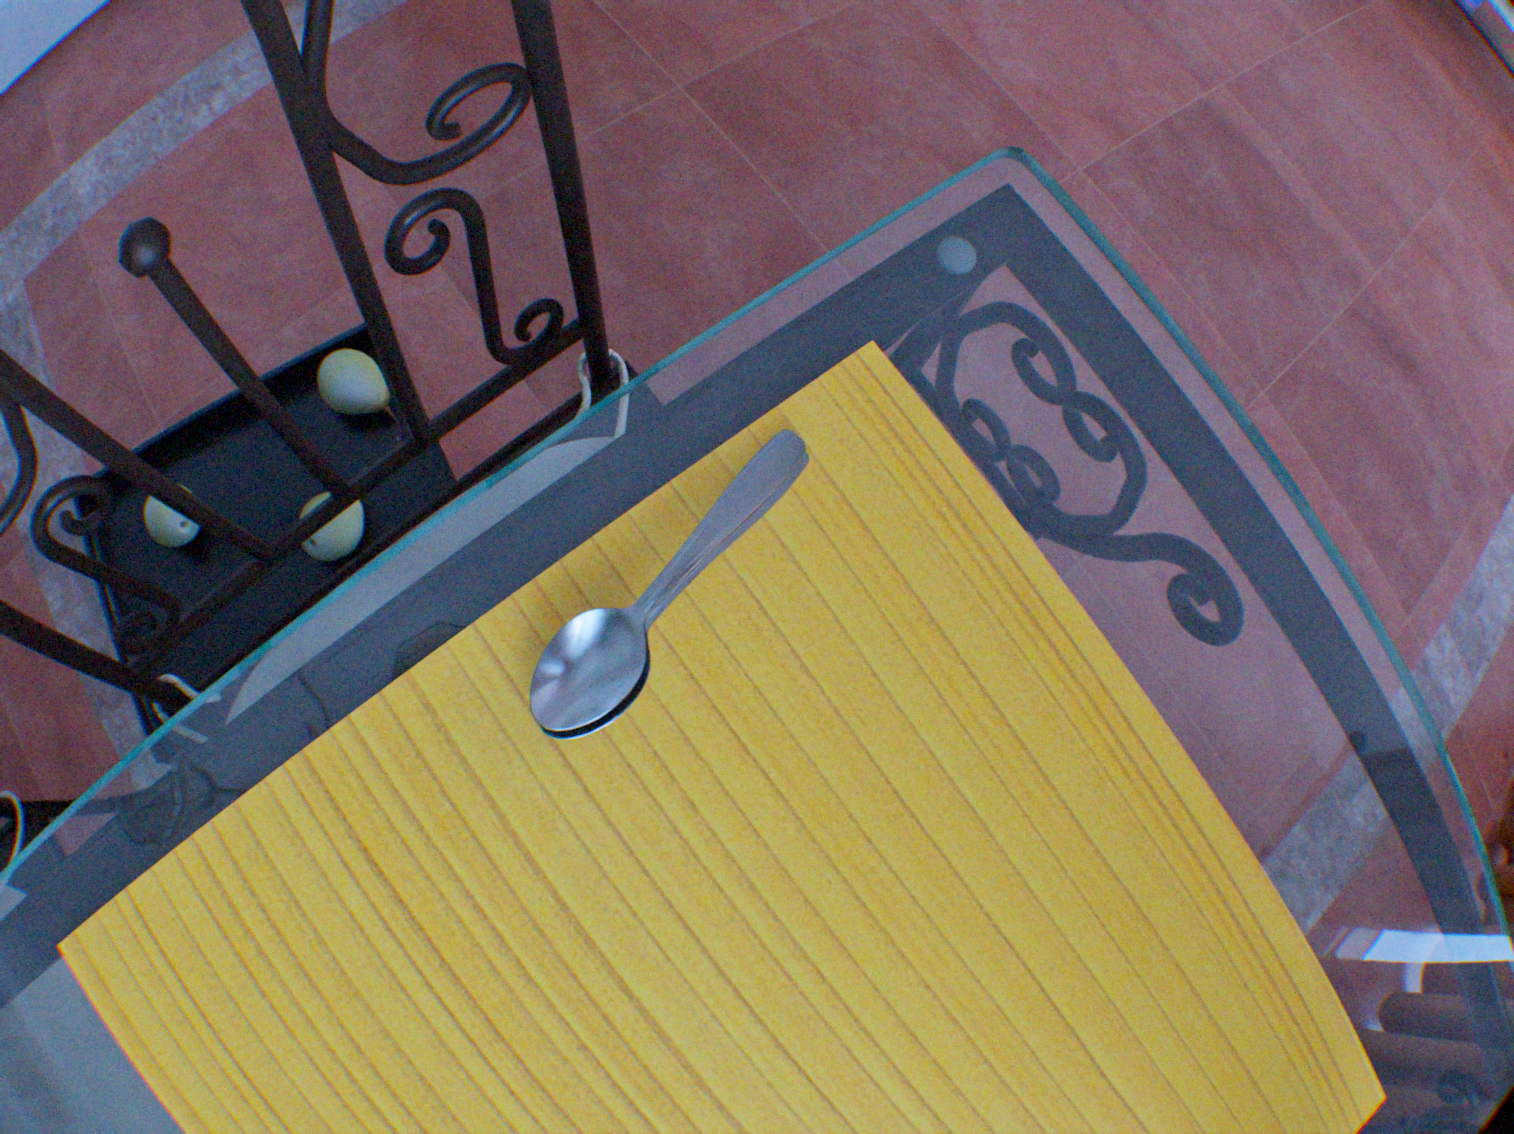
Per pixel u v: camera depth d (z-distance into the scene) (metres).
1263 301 1.309
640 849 0.342
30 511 1.059
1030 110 1.334
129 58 1.221
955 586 0.375
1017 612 0.375
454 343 1.165
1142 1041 0.343
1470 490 1.294
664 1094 0.323
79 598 1.046
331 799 0.334
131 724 1.023
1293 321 1.309
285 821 0.330
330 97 1.228
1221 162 1.361
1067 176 1.313
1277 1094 0.340
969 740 0.363
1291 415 1.271
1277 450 1.255
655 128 1.259
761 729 0.356
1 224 1.138
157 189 1.173
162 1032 0.303
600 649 0.349
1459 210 1.448
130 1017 0.302
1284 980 0.353
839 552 0.373
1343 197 1.388
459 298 1.178
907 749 0.360
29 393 0.316
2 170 1.158
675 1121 0.321
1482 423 1.330
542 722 0.337
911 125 1.302
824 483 0.378
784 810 0.351
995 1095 0.333
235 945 0.317
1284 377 1.284
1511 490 1.311
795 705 0.359
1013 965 0.346
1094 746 0.367
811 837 0.349
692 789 0.349
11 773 0.982
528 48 0.383
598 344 0.654
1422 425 1.305
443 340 1.165
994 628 0.373
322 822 0.332
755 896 0.343
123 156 1.181
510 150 1.231
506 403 1.155
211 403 1.118
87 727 1.014
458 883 0.333
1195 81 1.397
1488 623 1.247
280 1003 0.314
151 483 0.428
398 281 1.176
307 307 1.157
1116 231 1.301
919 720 0.363
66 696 1.018
